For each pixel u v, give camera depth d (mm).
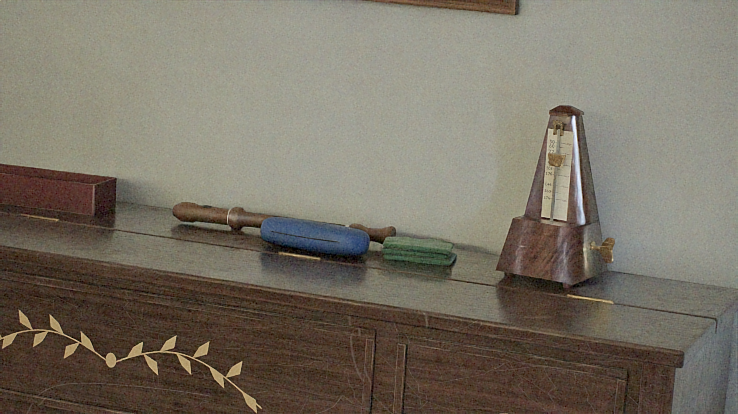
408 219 2705
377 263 2523
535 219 2482
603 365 2249
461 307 2308
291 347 2399
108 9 2834
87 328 2508
